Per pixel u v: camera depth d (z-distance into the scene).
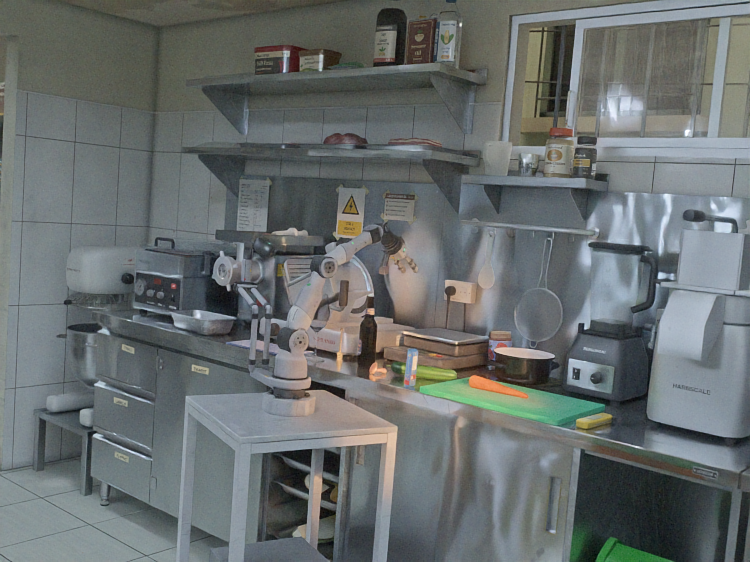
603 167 2.804
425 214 3.275
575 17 2.886
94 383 3.925
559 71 3.021
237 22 3.996
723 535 2.557
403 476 2.552
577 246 2.859
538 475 2.228
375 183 3.438
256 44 3.911
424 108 3.283
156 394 3.328
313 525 2.750
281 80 3.375
